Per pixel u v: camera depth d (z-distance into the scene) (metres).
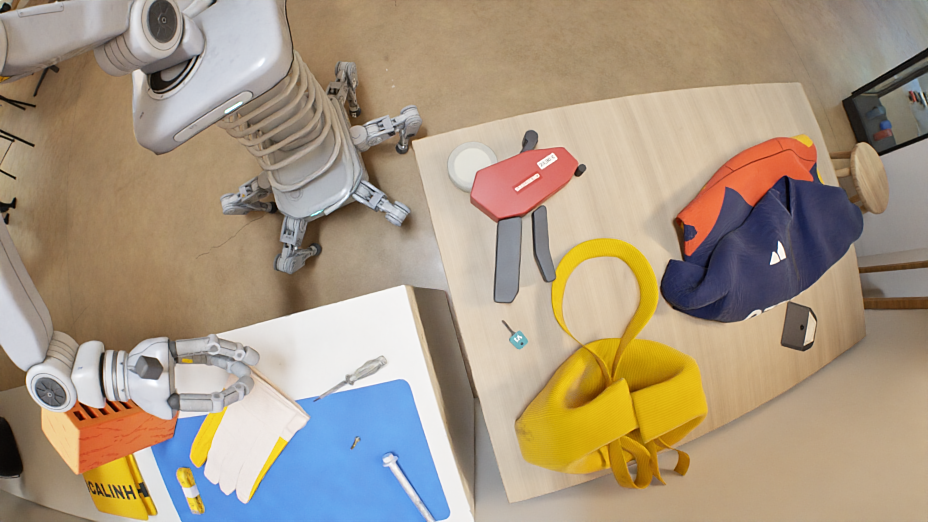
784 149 0.541
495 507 0.573
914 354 0.394
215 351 0.376
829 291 0.575
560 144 0.594
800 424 0.453
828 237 0.541
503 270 0.545
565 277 0.576
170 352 0.338
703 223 0.531
